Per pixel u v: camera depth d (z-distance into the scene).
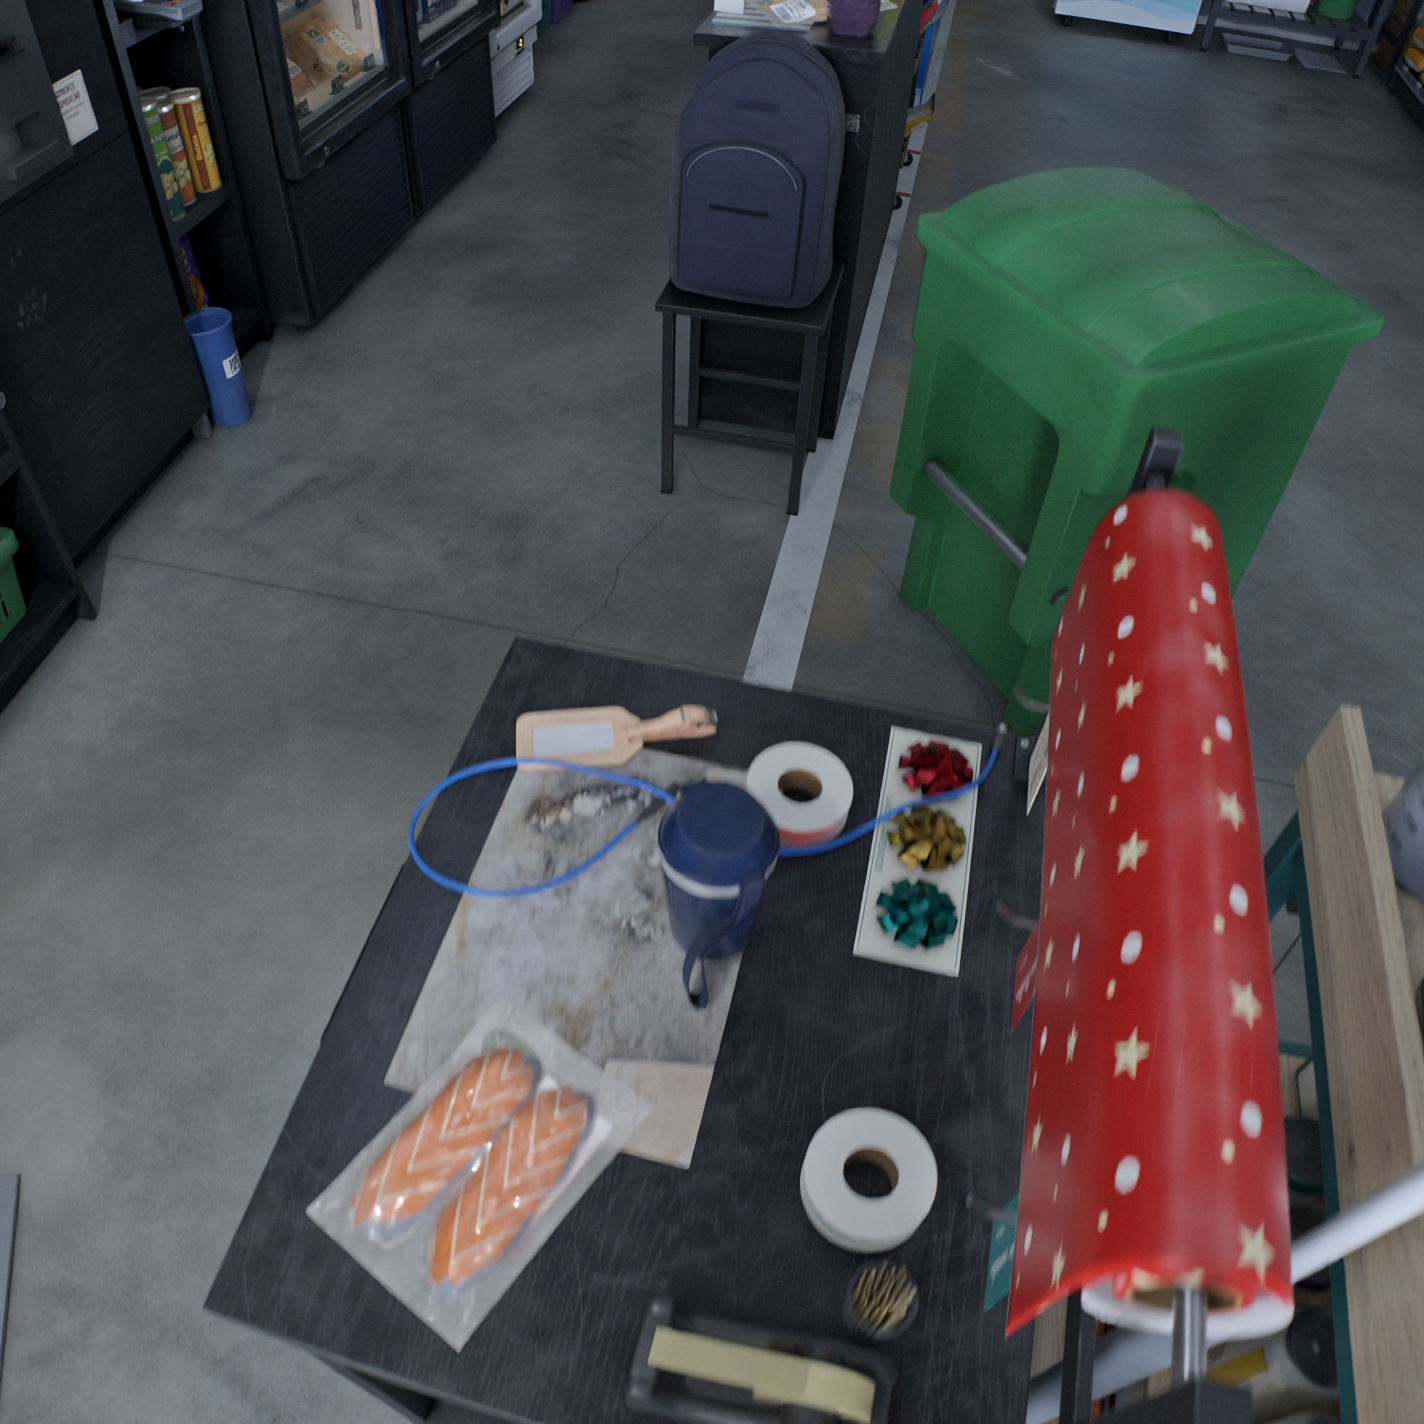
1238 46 4.742
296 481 2.367
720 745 0.922
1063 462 1.477
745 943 0.785
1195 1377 0.323
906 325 2.848
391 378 2.641
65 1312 1.255
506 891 0.818
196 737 1.884
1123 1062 0.426
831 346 2.308
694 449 2.454
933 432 1.784
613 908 0.815
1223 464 1.531
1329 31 4.544
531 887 0.820
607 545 2.232
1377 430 2.616
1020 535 1.786
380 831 1.763
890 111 2.335
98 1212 1.341
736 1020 0.759
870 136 1.957
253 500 2.323
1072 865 0.557
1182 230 1.464
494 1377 0.602
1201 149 3.863
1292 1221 0.760
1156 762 0.511
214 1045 1.509
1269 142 3.971
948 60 4.423
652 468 2.405
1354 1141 0.587
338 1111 0.707
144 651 2.020
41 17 1.655
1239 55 4.762
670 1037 0.748
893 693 1.979
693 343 2.323
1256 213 3.484
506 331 2.791
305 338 2.774
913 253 3.136
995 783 0.900
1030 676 1.833
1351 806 0.687
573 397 2.587
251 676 1.981
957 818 0.873
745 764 0.909
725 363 2.405
